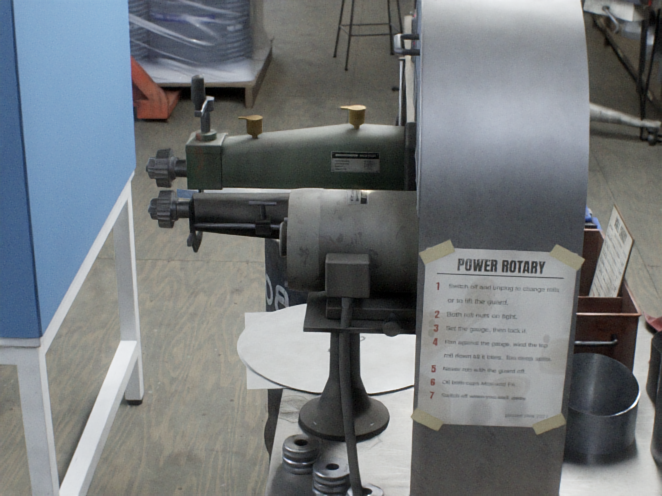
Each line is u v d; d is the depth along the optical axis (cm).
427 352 171.2
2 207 247.6
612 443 209.4
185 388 396.4
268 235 201.1
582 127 160.8
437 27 166.1
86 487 309.2
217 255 497.3
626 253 239.3
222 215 203.5
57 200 270.1
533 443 176.2
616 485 200.9
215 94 718.6
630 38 809.4
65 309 285.8
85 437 324.8
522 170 161.4
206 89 728.7
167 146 627.9
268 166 199.2
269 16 919.4
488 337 169.9
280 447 211.8
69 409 383.2
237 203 203.4
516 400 173.4
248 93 688.4
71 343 424.9
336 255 171.3
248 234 204.5
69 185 280.8
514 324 168.9
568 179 161.3
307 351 243.7
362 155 196.9
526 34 165.1
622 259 241.4
